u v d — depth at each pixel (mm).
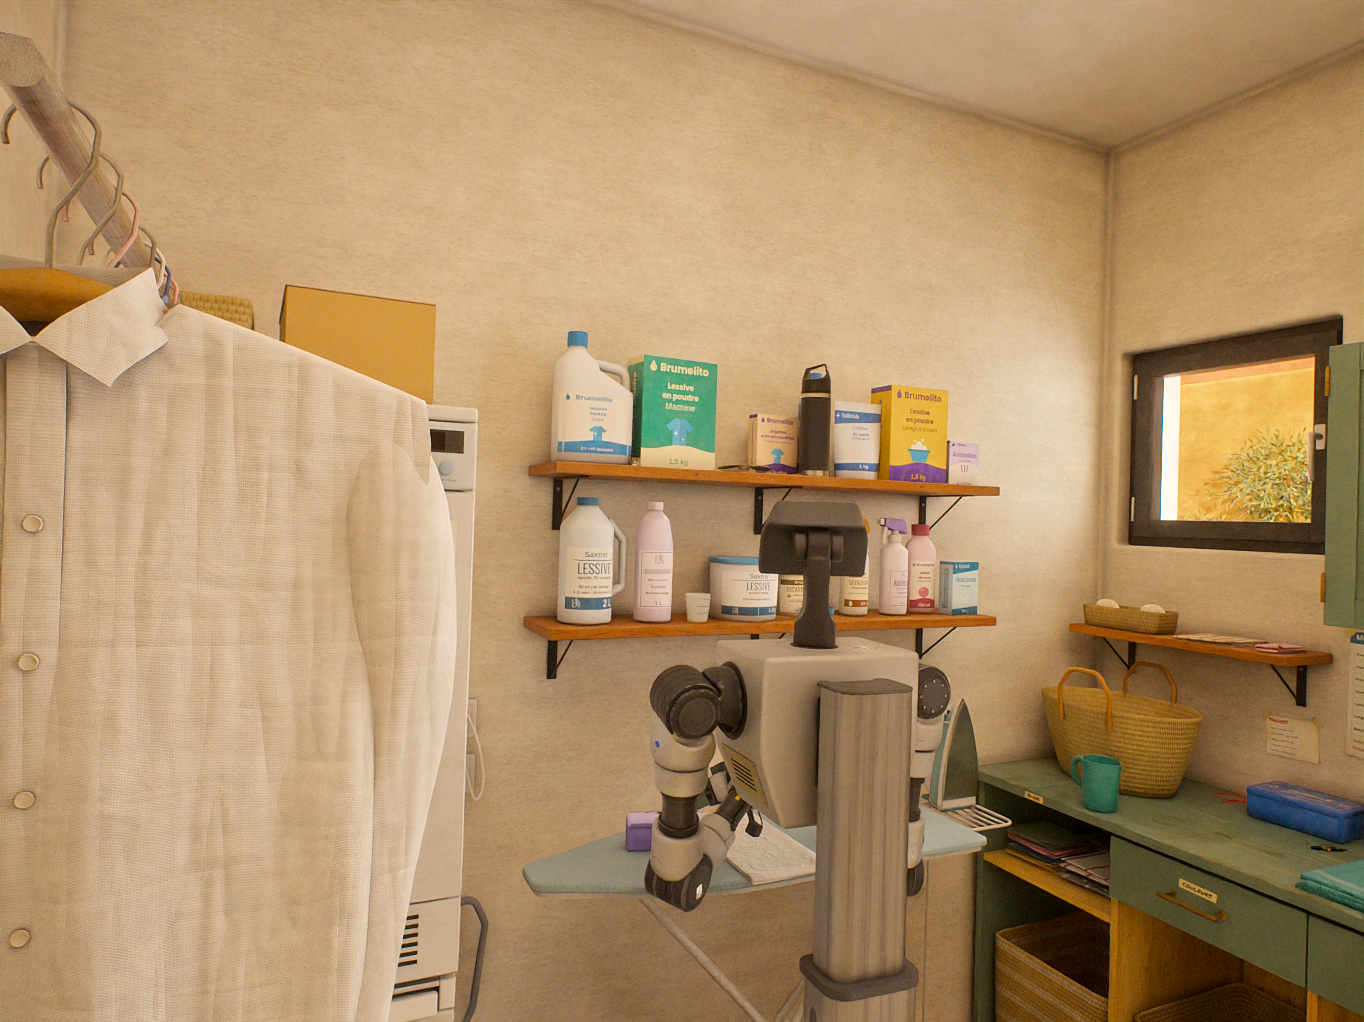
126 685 519
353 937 575
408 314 1372
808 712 1350
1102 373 2723
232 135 1688
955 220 2467
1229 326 2372
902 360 2387
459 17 1873
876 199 2349
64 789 506
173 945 537
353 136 1782
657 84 2072
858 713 1262
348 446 574
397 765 595
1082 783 2155
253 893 556
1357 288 2091
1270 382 7969
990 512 2525
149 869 526
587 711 2000
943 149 2448
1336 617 1872
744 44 2171
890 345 2370
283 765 563
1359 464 1849
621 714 2036
